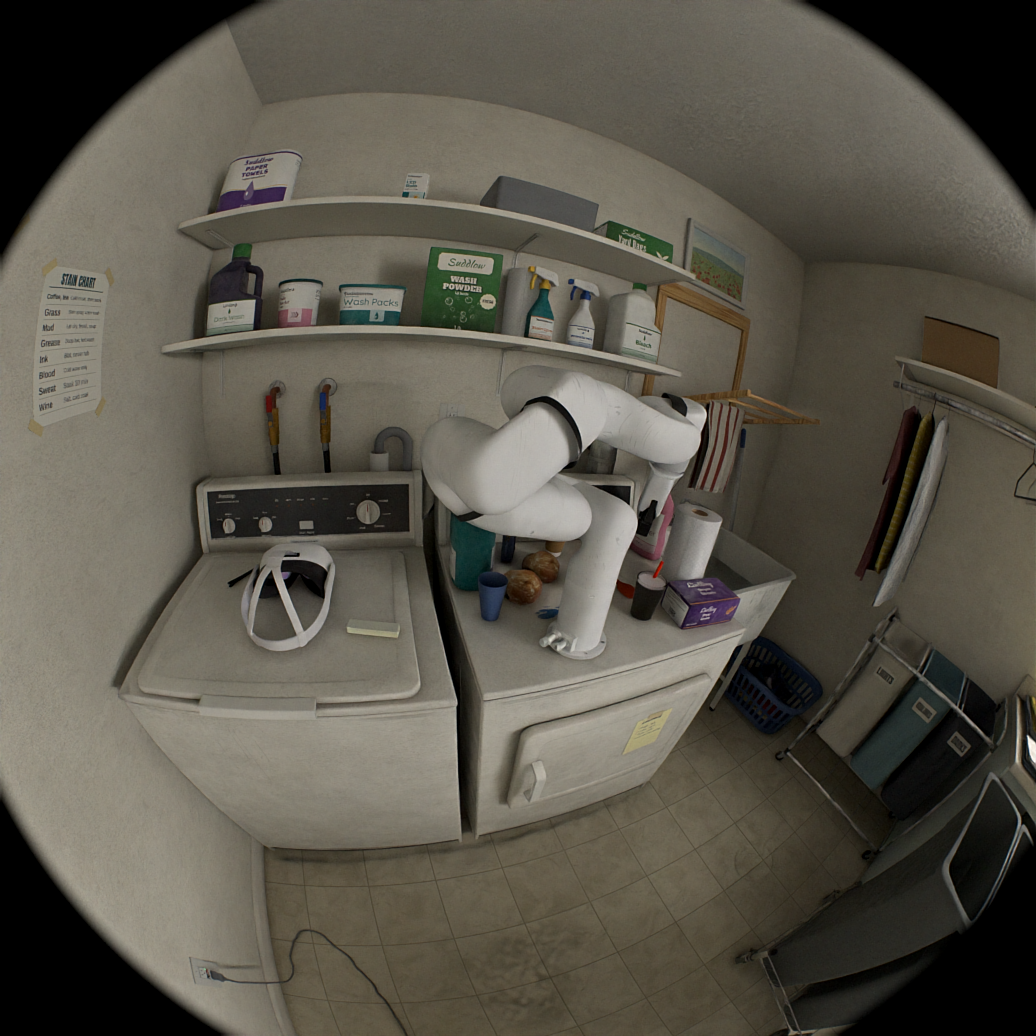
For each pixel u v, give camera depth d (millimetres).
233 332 633
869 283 964
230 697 410
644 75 403
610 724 716
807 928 356
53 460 212
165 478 626
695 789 1175
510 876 830
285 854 690
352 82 398
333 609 672
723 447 1201
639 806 1116
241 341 629
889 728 799
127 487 461
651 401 569
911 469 741
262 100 310
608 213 958
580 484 649
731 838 930
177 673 402
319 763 524
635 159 862
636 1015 297
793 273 1291
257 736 451
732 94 366
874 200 486
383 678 541
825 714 1329
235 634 534
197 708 384
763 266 1226
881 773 755
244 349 788
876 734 866
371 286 718
